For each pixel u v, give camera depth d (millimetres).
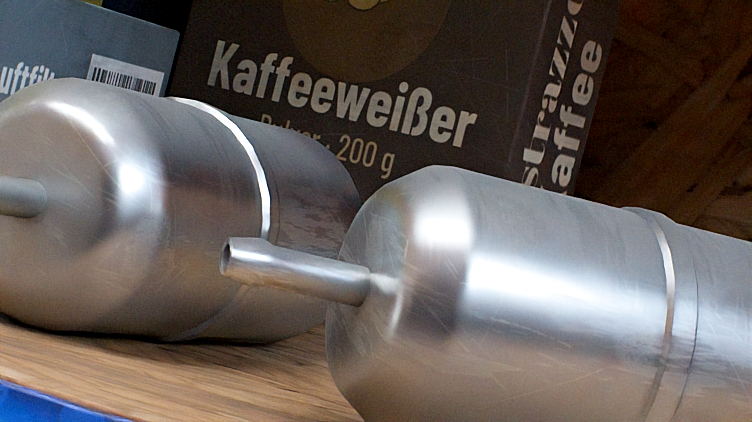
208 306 487
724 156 799
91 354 448
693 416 425
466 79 663
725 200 798
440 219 412
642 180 809
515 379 411
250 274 414
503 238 411
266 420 417
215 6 714
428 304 406
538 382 413
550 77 661
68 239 451
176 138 465
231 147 488
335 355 430
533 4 654
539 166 667
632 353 417
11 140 458
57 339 459
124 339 489
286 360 531
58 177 453
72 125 453
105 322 462
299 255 418
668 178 806
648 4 813
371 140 678
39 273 453
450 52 667
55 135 454
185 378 448
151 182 452
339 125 684
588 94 683
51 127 455
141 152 453
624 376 417
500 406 414
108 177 448
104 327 468
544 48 654
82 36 616
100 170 449
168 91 766
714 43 803
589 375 415
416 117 670
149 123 458
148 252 453
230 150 487
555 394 415
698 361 422
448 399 411
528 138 658
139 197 450
